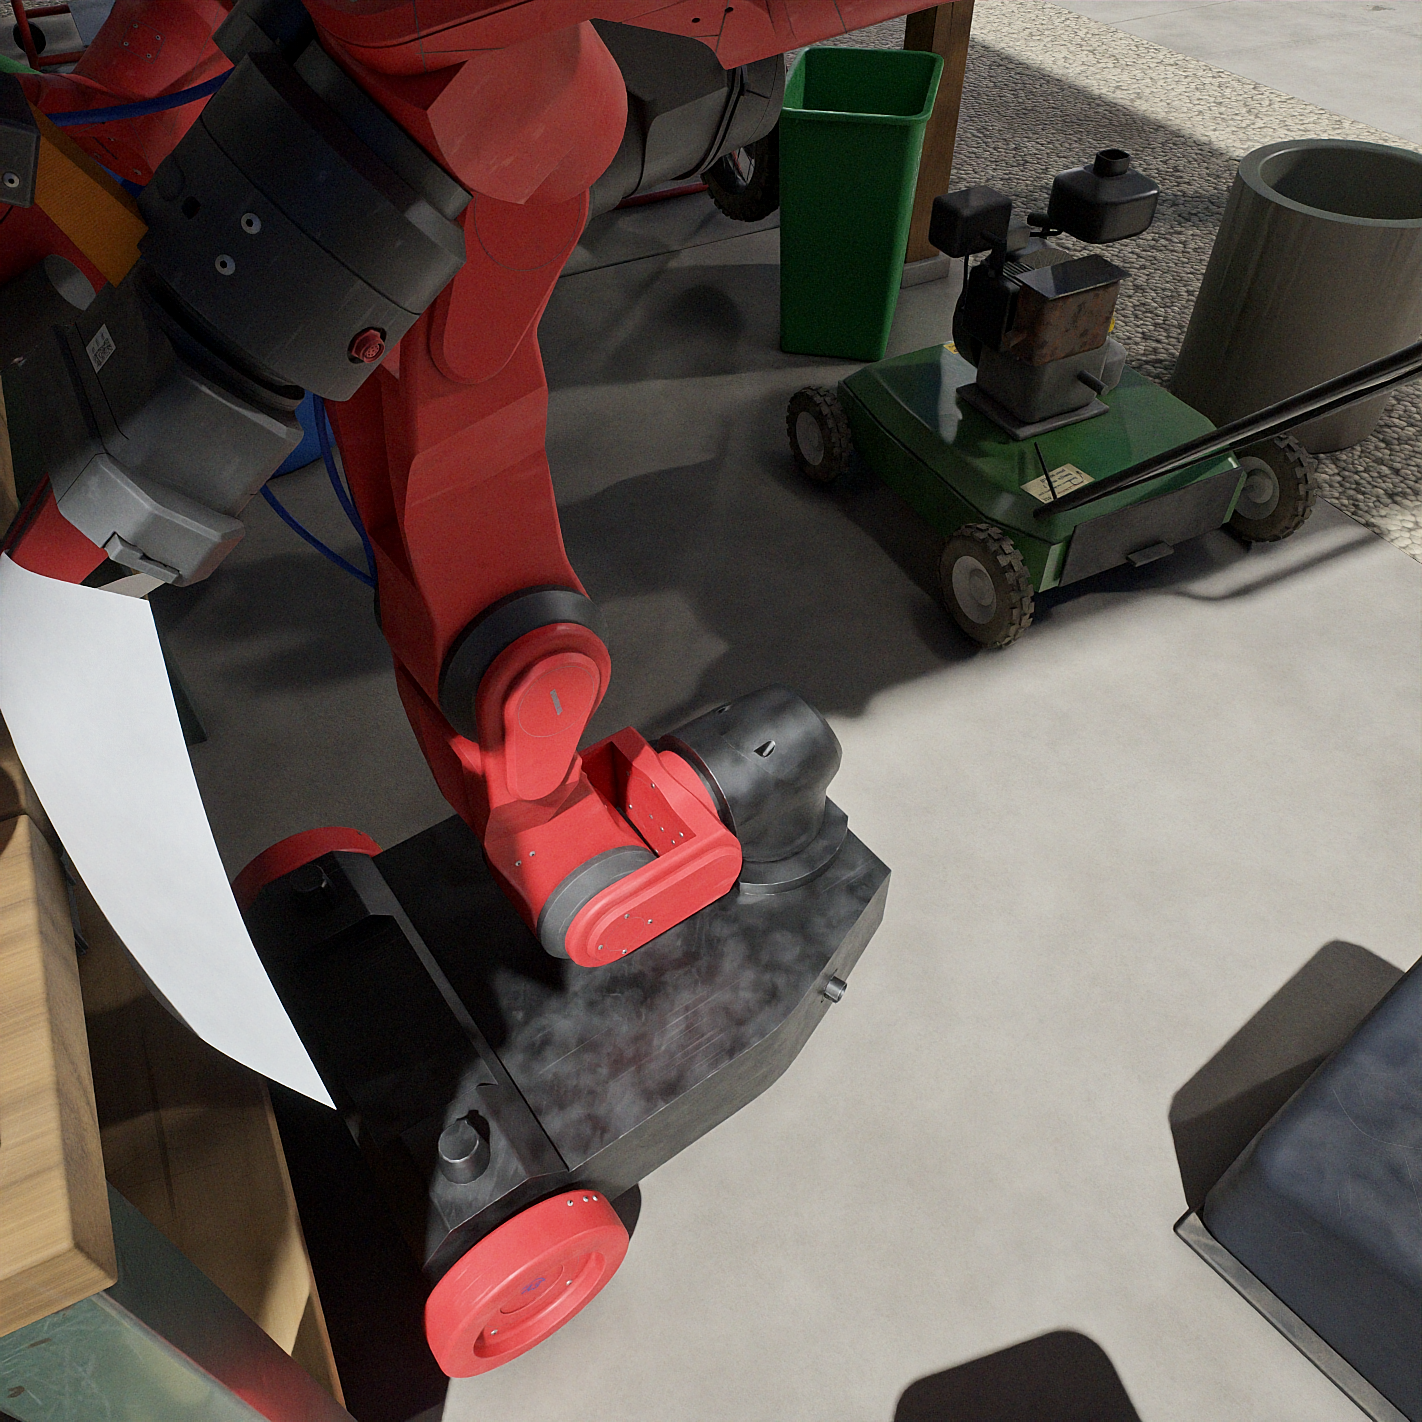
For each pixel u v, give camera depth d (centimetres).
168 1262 58.9
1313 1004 134.5
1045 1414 105.5
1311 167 210.7
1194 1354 108.8
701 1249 116.1
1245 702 169.3
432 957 120.1
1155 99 350.9
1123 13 414.1
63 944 52.4
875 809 156.0
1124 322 251.8
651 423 225.3
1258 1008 134.2
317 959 118.6
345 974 117.3
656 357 243.6
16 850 52.9
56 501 36.2
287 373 36.5
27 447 128.2
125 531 36.0
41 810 57.0
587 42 37.2
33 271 62.3
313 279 34.9
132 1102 107.6
